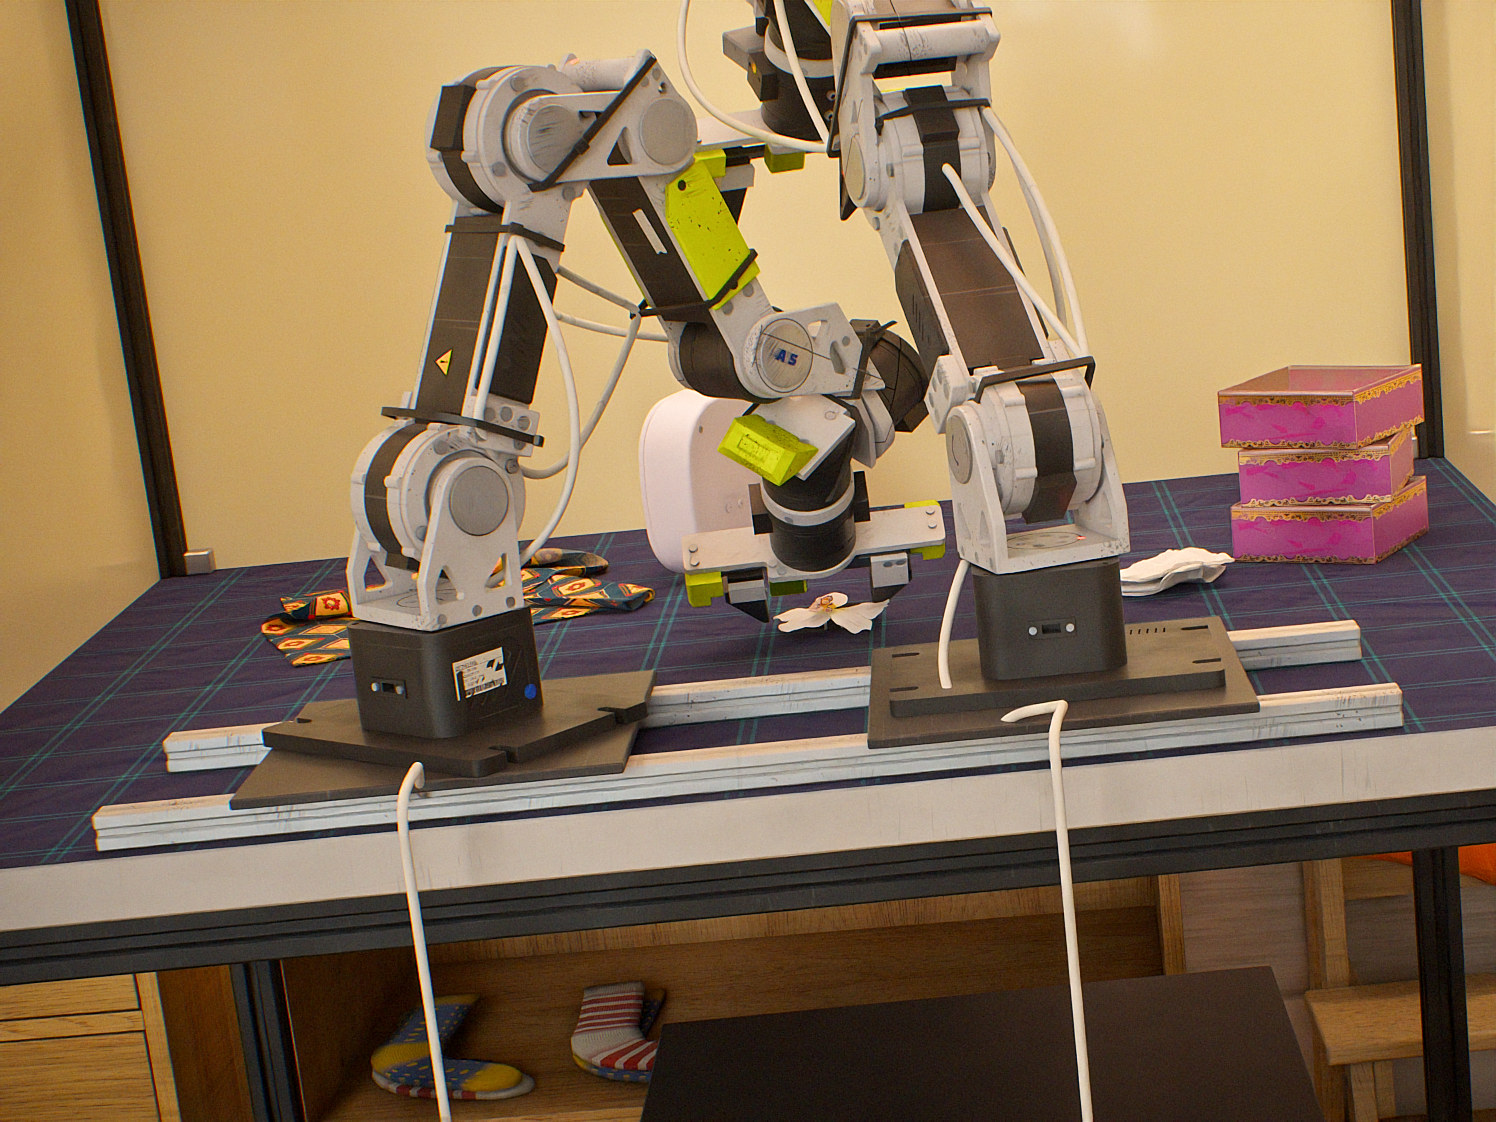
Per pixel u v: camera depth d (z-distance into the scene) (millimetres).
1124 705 1557
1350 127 2266
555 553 2172
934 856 1569
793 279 2282
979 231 1667
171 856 1546
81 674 1992
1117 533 1601
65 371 2108
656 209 1655
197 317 2275
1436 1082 2418
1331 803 1559
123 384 2253
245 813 1554
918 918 3017
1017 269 1632
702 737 1678
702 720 1706
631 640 1940
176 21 2219
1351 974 2928
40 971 1570
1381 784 1557
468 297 1599
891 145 1654
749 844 1554
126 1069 2619
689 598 1851
